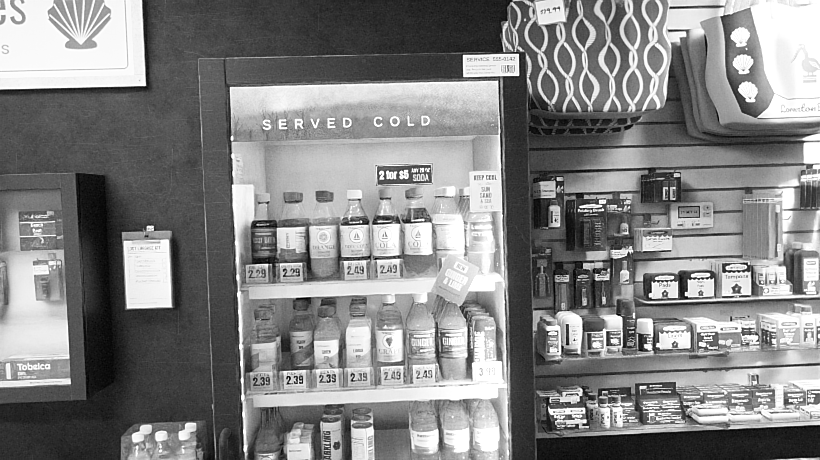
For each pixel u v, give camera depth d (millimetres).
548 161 2313
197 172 2278
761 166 2362
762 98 2004
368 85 1644
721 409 2182
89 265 2125
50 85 2216
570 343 2176
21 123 2245
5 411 2276
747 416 2186
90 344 2113
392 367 1754
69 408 2285
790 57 2008
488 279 1742
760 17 2013
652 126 2326
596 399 2218
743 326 2259
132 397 2294
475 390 1751
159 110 2265
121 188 2268
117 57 2234
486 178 1642
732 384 2319
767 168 2350
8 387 2072
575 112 2033
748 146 2344
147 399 2296
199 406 2306
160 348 2293
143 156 2268
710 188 2357
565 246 2326
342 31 2284
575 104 2029
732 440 2398
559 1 2024
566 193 2333
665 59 2039
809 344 2215
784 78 2018
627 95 2033
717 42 2029
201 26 2262
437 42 2301
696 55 2158
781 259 2200
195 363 2300
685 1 2317
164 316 2289
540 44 2030
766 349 2373
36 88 2218
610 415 2185
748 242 2327
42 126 2249
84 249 2093
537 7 2030
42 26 2220
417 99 1651
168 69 2262
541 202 2205
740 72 2013
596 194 2338
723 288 2242
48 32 2221
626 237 2349
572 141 2315
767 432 2403
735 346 2218
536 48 2028
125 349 2287
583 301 2278
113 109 2258
